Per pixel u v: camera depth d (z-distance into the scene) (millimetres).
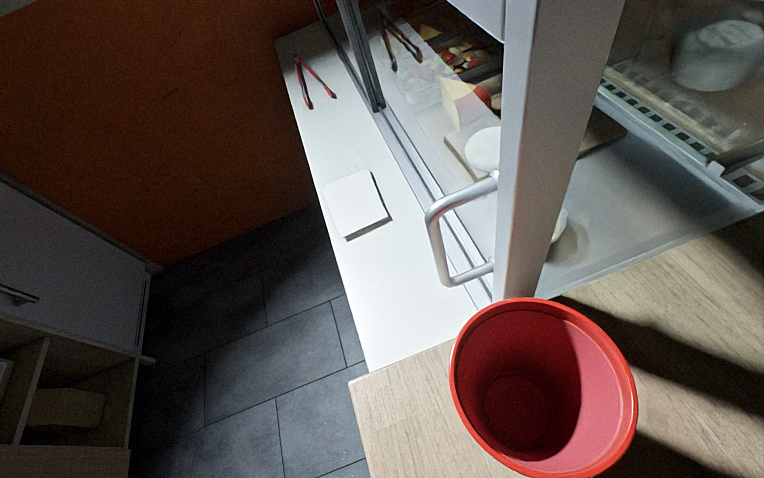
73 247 1372
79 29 987
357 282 552
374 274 552
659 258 340
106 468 1121
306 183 1690
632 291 330
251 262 1693
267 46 1171
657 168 588
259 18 1102
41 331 1126
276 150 1494
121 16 994
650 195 564
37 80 1048
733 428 259
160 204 1523
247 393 1327
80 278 1346
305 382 1293
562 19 116
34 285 1171
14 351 1148
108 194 1409
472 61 854
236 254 1749
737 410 264
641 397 283
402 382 338
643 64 1754
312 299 1486
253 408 1289
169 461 1260
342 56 967
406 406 325
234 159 1465
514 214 205
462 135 731
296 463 1149
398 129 648
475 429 189
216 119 1309
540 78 132
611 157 624
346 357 1306
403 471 297
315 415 1218
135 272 1633
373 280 547
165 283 1764
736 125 1426
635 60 1726
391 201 628
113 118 1195
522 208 202
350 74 917
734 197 527
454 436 302
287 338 1414
